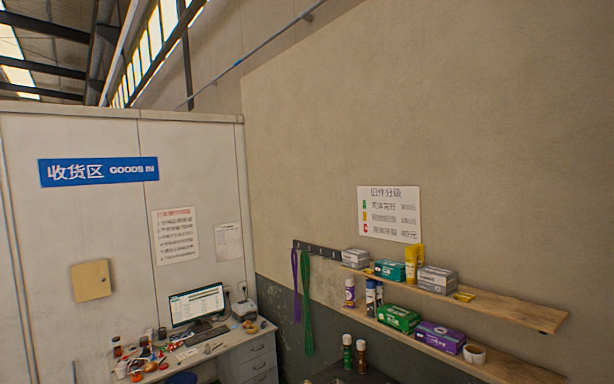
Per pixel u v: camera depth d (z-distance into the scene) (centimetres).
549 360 137.9
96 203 269.3
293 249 279.2
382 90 195.3
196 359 259.7
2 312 234.9
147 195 294.0
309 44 246.7
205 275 331.2
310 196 266.1
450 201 167.2
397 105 187.6
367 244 219.0
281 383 331.2
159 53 520.5
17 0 1162.3
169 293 309.1
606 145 116.3
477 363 144.4
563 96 124.9
